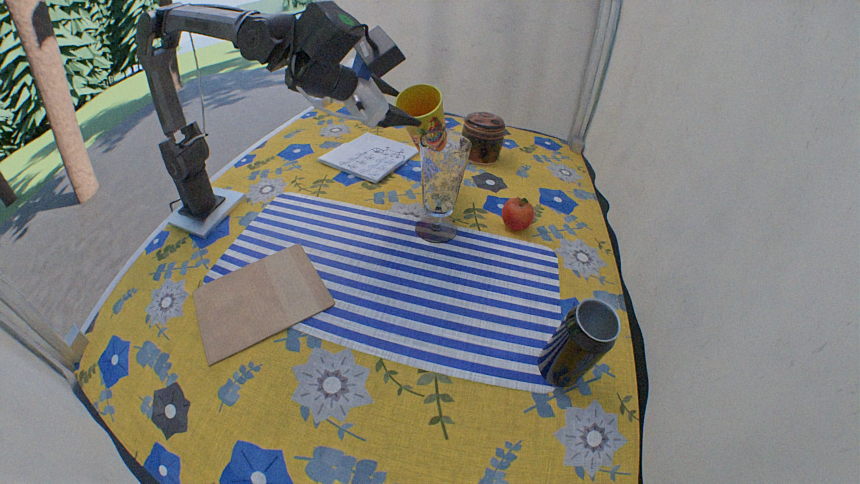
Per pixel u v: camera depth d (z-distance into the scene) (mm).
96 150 2810
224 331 362
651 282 417
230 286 417
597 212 657
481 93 930
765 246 179
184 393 284
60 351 195
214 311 381
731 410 158
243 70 5459
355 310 421
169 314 364
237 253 474
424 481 265
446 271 489
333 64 316
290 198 597
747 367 160
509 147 855
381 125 409
